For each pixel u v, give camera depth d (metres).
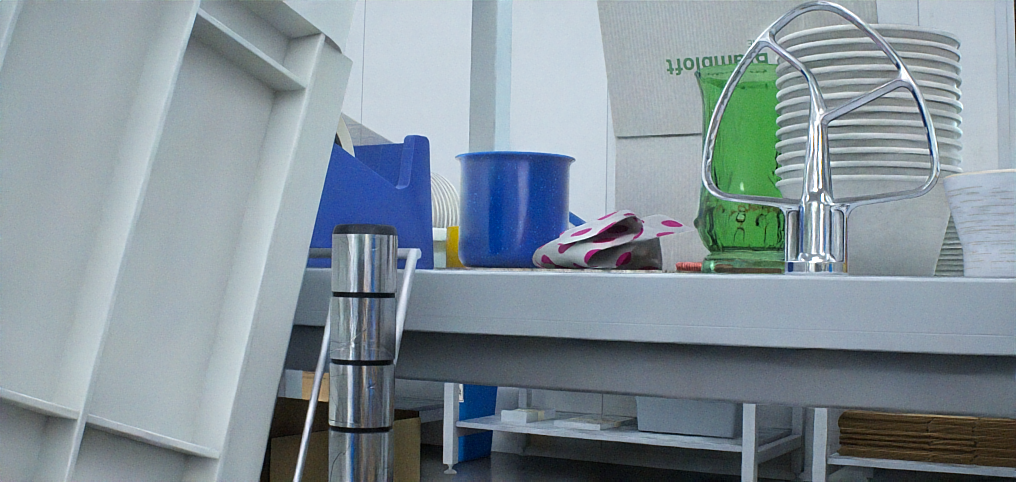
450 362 0.693
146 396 0.464
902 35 0.683
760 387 0.596
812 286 0.552
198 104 0.490
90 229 0.440
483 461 4.372
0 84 0.403
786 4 1.004
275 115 0.528
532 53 4.684
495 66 1.479
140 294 0.462
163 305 0.473
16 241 0.409
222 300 0.503
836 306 0.546
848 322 0.542
